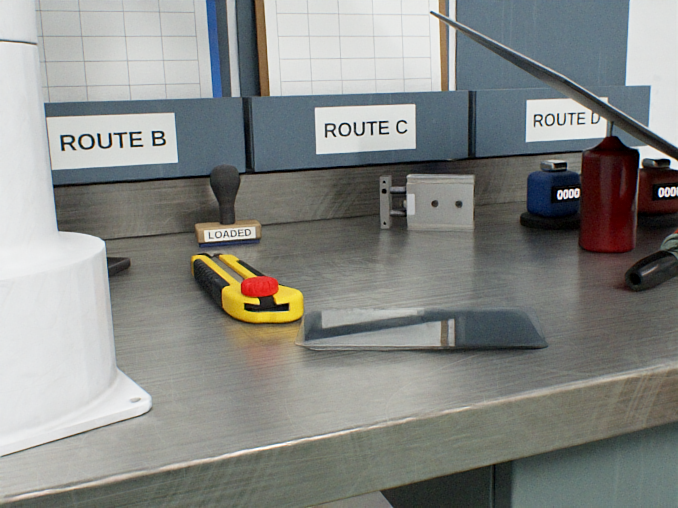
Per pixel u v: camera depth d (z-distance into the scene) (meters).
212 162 0.749
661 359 0.391
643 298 0.503
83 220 0.748
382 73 0.828
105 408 0.336
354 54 0.814
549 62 0.925
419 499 0.514
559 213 0.757
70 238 0.381
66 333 0.323
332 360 0.403
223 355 0.415
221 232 0.708
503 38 0.895
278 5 0.778
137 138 0.718
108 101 0.703
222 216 0.716
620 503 0.429
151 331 0.461
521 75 0.913
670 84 1.005
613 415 0.375
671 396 0.387
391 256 0.650
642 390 0.379
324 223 0.820
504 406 0.349
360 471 0.327
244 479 0.307
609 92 0.910
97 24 0.717
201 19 0.751
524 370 0.381
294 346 0.427
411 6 0.832
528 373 0.377
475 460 0.348
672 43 0.994
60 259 0.332
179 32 0.745
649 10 0.971
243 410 0.343
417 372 0.383
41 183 0.335
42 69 0.704
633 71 0.979
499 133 0.864
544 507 0.409
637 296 0.508
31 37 0.328
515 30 0.899
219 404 0.350
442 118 0.833
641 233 0.719
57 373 0.320
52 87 0.709
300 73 0.794
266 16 0.775
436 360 0.399
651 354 0.399
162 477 0.294
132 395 0.350
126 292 0.554
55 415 0.321
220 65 0.780
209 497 0.303
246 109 0.766
